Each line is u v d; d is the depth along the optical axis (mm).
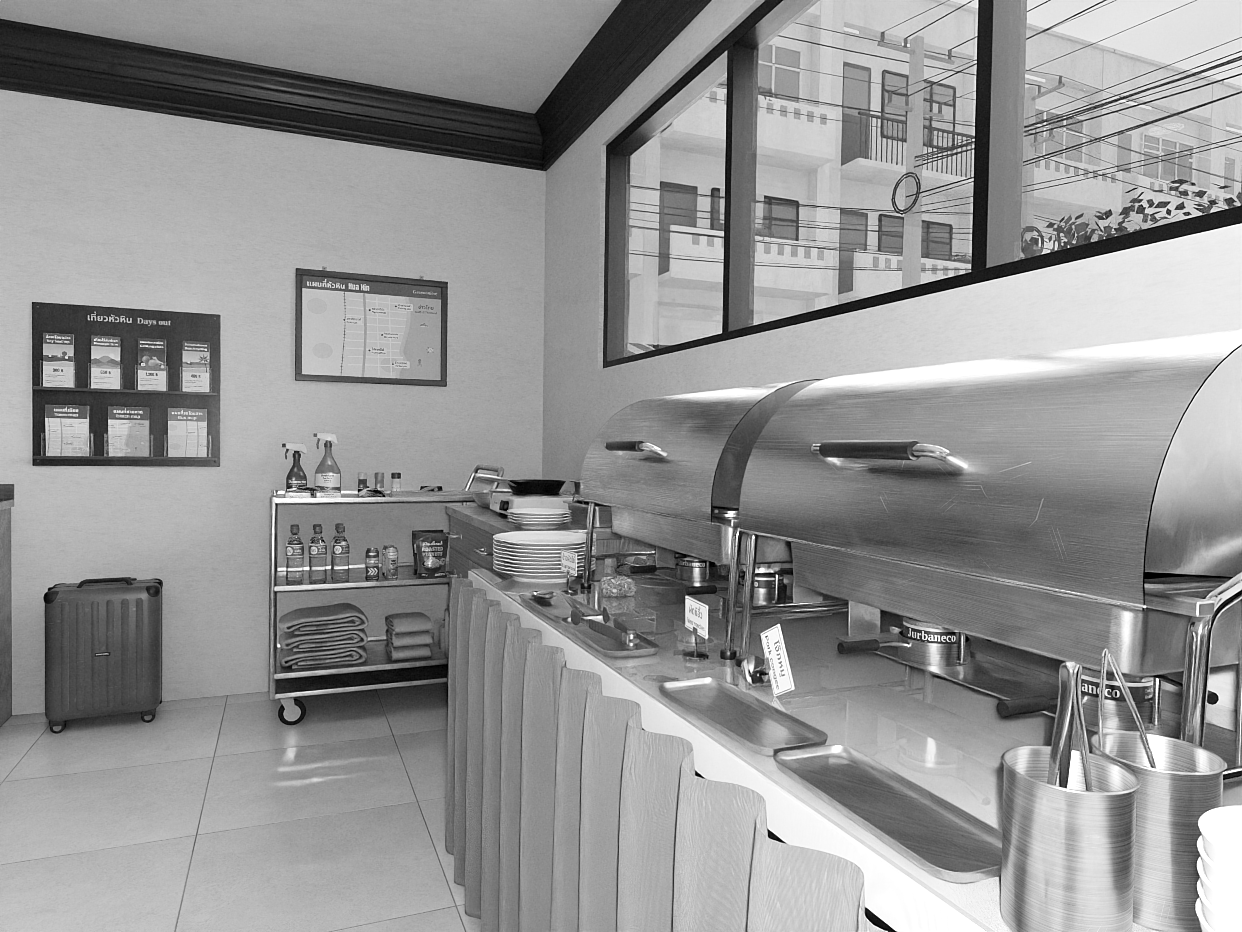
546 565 1941
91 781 2574
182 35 3129
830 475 1016
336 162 3568
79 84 3183
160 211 3315
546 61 3296
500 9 2907
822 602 1341
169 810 2380
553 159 3769
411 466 3731
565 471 3641
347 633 3242
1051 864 531
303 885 1990
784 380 2049
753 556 1229
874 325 1737
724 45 2379
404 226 3688
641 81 2881
